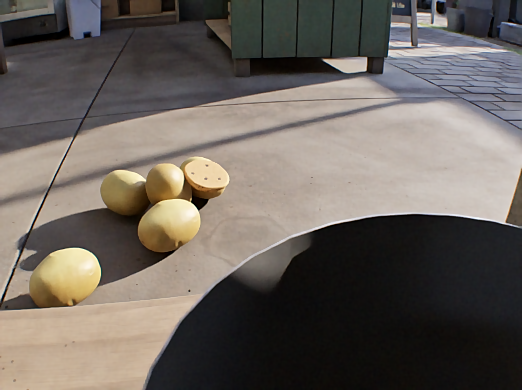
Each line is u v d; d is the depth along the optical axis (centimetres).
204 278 55.3
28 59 220.4
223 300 21.1
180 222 57.8
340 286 26.7
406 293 27.8
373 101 127.9
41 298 45.3
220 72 162.0
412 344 27.5
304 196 74.7
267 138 99.1
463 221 26.0
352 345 27.1
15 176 82.8
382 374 27.0
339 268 26.3
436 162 87.9
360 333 27.4
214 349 20.5
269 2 141.9
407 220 26.4
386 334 27.7
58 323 34.1
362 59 191.1
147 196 66.2
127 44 240.3
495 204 71.7
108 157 90.4
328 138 99.3
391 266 27.2
